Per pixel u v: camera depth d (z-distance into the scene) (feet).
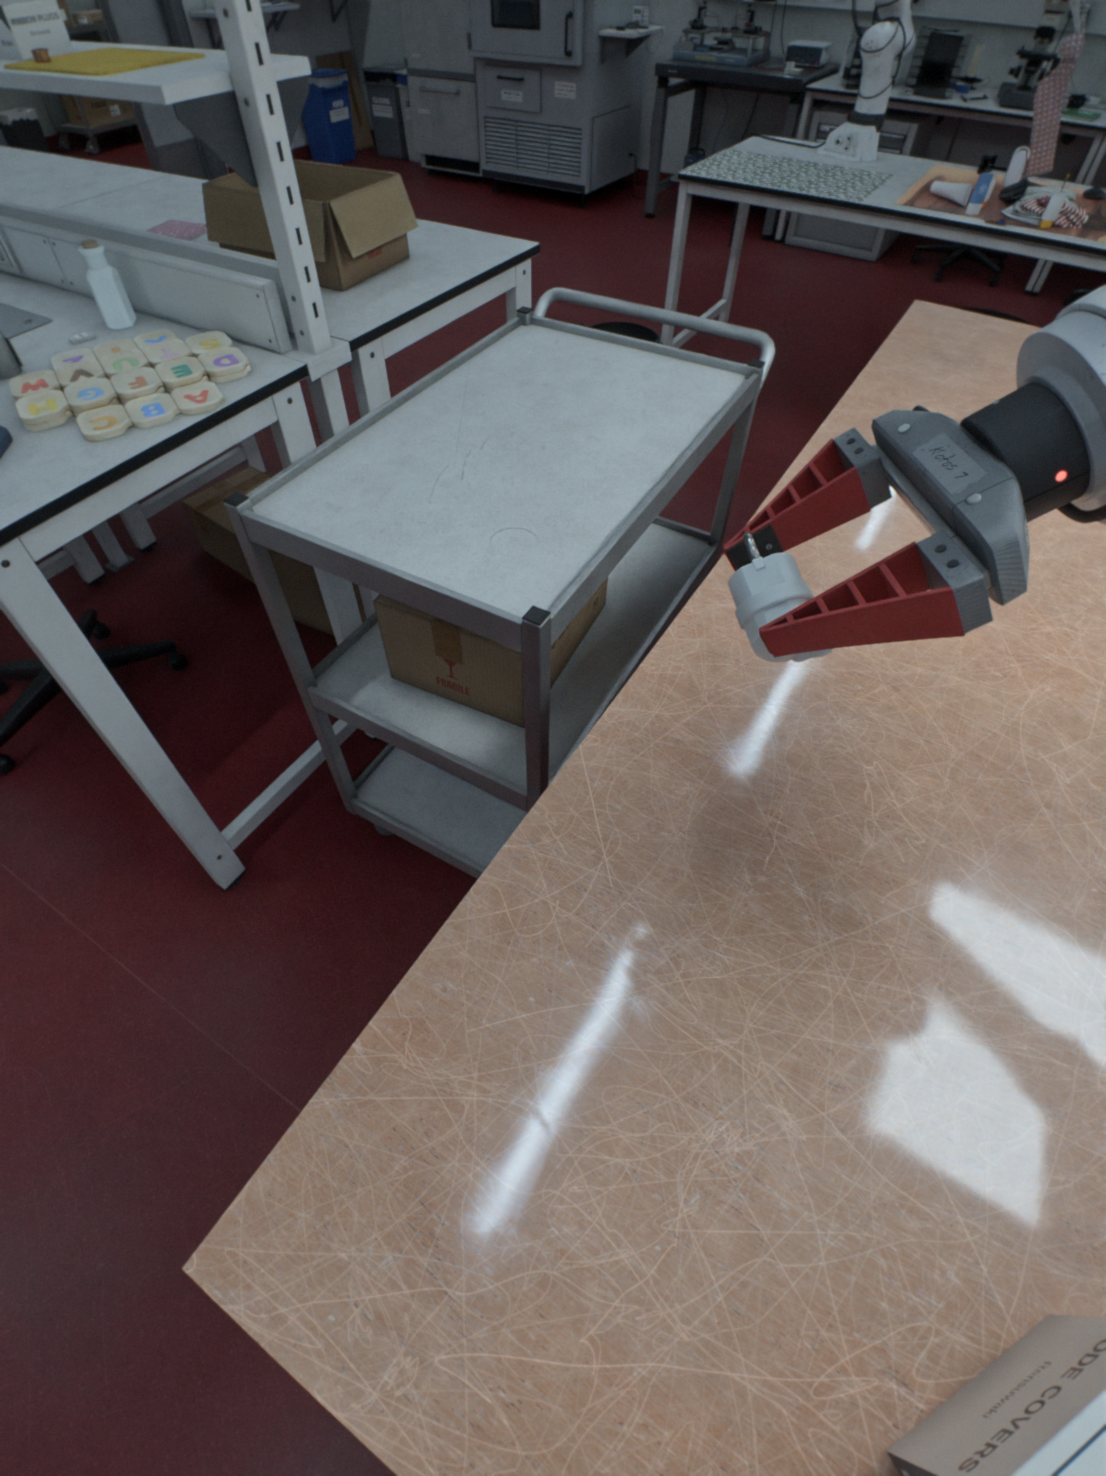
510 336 4.172
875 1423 1.214
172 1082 4.132
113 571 7.179
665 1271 1.360
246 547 3.089
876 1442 1.198
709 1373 1.262
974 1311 1.314
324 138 17.385
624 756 2.164
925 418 1.101
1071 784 2.100
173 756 5.670
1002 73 12.064
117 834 5.207
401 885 4.957
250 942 4.686
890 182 7.778
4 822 5.267
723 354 10.474
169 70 2.854
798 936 1.799
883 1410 1.225
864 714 2.274
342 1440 3.154
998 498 0.929
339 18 17.112
